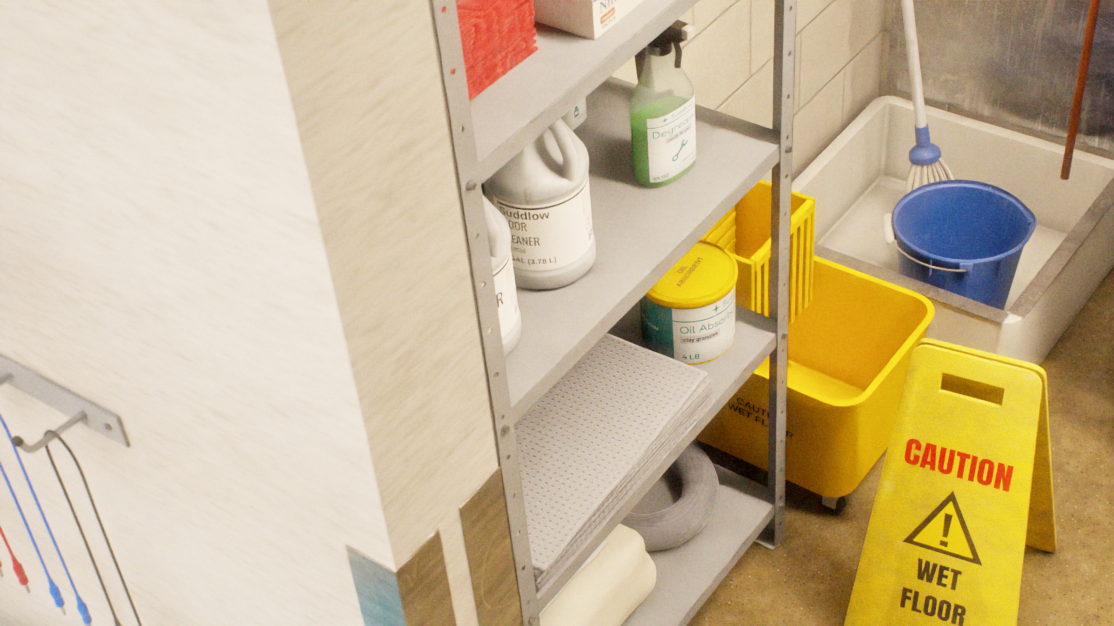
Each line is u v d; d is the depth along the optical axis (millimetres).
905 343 3037
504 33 1959
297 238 1230
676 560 2991
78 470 1652
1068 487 3221
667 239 2366
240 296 1337
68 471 1796
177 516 1690
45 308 1578
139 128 1273
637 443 2543
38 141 1384
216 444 1533
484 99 1958
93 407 1641
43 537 1969
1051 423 3353
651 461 2562
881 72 3842
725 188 2449
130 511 1759
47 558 2005
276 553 1597
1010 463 2681
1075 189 3657
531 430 2581
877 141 3864
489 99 1957
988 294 3388
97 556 1899
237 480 1552
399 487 1420
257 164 1202
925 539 2811
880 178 3954
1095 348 3510
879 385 2997
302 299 1280
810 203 3053
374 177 1236
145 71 1218
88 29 1231
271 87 1133
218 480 1578
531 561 2320
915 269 3390
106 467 1725
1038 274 3320
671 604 2916
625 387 2640
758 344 2769
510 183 2181
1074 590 3034
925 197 3509
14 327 1649
